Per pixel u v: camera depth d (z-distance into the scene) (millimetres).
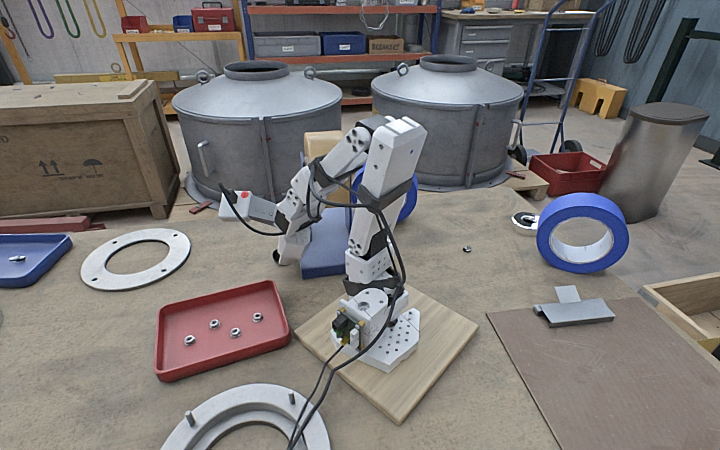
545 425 373
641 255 1878
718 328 1341
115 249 597
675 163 1965
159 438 359
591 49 4006
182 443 336
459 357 439
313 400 393
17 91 1887
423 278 555
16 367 423
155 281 540
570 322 472
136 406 386
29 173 1843
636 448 352
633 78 3583
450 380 414
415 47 3629
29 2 2958
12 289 528
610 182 2081
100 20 3122
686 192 2445
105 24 3459
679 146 1888
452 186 2219
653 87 3187
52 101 1742
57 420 373
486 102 1963
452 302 514
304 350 446
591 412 381
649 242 1972
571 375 416
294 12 3188
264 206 460
